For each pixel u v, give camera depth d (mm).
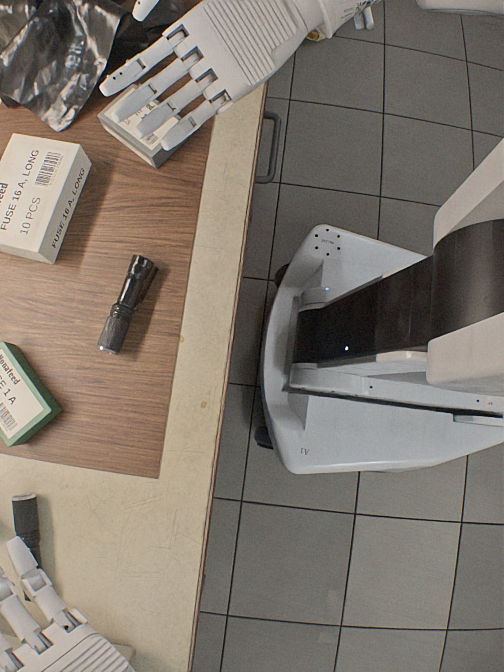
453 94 1339
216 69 303
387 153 1294
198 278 392
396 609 1085
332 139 1298
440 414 795
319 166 1282
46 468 363
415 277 464
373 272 836
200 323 386
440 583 1097
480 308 343
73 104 399
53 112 402
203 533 358
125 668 188
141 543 355
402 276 491
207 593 1087
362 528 1119
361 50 1359
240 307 1209
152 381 375
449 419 793
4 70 357
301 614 1081
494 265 341
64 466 364
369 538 1115
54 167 369
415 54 1363
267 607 1083
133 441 367
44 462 364
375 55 1357
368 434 787
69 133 413
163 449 368
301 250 845
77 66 378
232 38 284
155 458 365
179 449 368
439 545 1114
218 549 1105
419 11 1400
